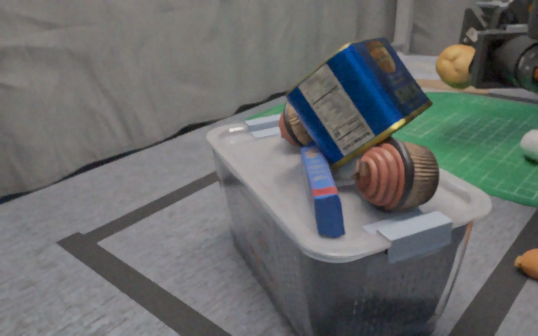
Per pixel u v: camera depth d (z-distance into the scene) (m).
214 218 0.690
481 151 0.857
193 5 0.951
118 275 0.582
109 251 0.628
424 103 0.465
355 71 0.409
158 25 0.905
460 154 0.849
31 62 0.745
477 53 0.631
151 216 0.702
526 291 0.534
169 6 0.926
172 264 0.597
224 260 0.600
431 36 1.516
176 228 0.670
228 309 0.522
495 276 0.557
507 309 0.510
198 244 0.633
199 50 0.990
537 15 0.525
